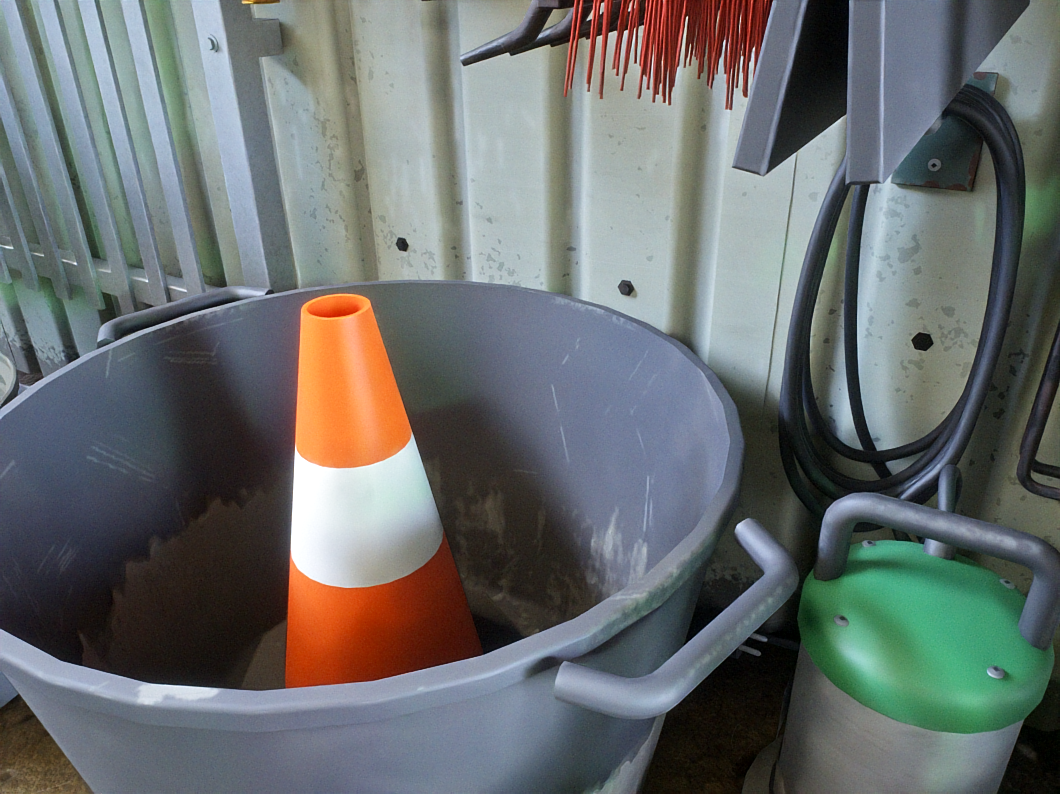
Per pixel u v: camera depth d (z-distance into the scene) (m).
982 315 0.576
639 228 0.678
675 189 0.648
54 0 0.809
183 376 0.685
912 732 0.413
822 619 0.438
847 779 0.448
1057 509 0.606
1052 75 0.501
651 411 0.650
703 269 0.678
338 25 0.754
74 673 0.348
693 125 0.627
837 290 0.629
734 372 0.688
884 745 0.424
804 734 0.471
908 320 0.602
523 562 0.811
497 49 0.263
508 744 0.392
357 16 0.727
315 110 0.795
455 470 0.803
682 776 0.655
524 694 0.375
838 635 0.427
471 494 0.808
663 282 0.687
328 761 0.363
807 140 0.171
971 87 0.506
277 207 0.809
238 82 0.738
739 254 0.644
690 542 0.416
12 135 0.935
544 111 0.676
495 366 0.756
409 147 0.758
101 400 0.627
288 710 0.331
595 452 0.719
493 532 0.813
